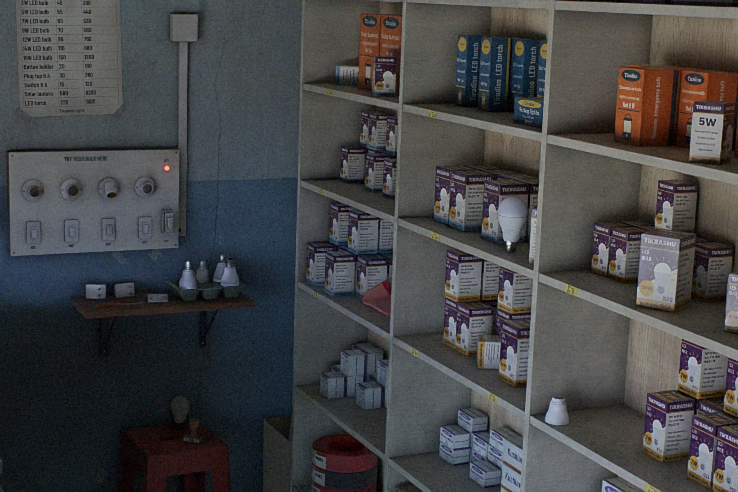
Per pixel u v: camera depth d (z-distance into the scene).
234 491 4.262
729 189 2.447
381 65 3.340
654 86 2.407
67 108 3.802
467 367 3.023
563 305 2.676
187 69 3.930
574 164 2.622
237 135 4.035
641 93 2.402
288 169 4.127
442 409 3.377
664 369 2.654
